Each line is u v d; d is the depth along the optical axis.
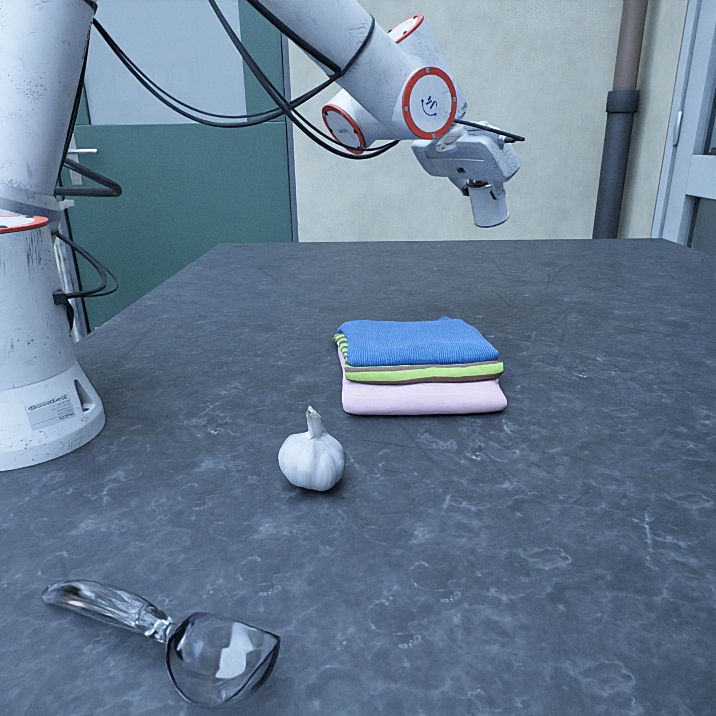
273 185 2.421
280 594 0.383
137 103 2.326
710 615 0.361
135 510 0.472
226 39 2.246
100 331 0.915
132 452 0.560
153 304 1.059
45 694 0.316
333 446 0.487
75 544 0.434
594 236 2.292
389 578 0.395
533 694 0.312
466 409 0.614
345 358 0.693
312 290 1.138
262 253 1.508
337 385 0.703
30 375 0.533
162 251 2.517
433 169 0.971
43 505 0.481
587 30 2.205
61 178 2.410
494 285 1.154
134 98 2.319
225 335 0.887
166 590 0.388
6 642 0.350
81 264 2.537
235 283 1.202
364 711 0.304
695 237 2.085
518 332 0.880
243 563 0.411
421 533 0.440
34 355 0.532
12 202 0.603
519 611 0.366
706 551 0.416
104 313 2.616
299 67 2.249
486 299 1.057
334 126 0.801
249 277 1.252
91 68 2.281
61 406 0.555
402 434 0.585
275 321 0.950
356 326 0.775
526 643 0.343
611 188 2.196
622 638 0.346
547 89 2.277
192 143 2.362
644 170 2.117
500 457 0.541
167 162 2.388
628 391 0.674
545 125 2.324
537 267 1.303
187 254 2.522
